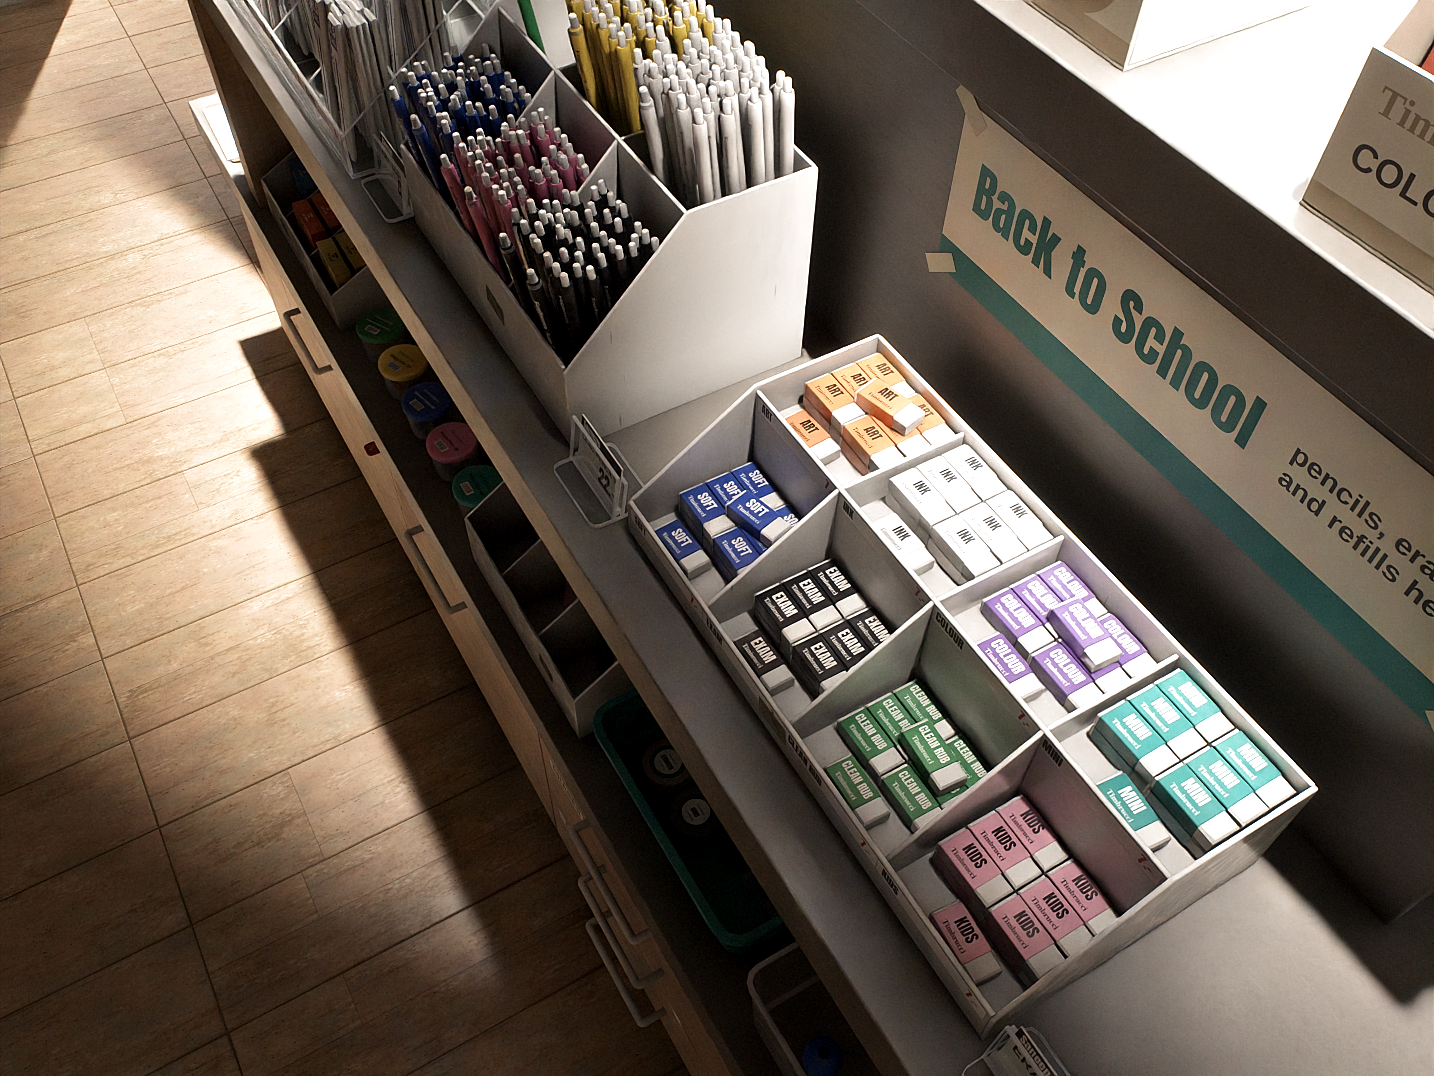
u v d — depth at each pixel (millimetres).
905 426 801
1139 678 693
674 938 1146
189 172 2779
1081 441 766
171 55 3070
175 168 2787
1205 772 662
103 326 2464
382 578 2094
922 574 770
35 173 2767
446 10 1288
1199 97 594
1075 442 772
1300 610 659
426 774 1870
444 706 1943
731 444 853
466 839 1806
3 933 1710
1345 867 709
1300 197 546
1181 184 575
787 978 1125
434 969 1689
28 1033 1629
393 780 1863
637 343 868
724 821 774
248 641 2012
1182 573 732
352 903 1744
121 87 2980
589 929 1537
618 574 843
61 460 2245
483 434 955
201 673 1973
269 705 1939
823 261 959
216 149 1887
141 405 2332
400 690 1959
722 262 855
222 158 1873
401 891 1756
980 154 741
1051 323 745
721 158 815
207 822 1816
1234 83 602
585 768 1252
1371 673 633
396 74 1060
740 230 843
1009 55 642
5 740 1894
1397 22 480
